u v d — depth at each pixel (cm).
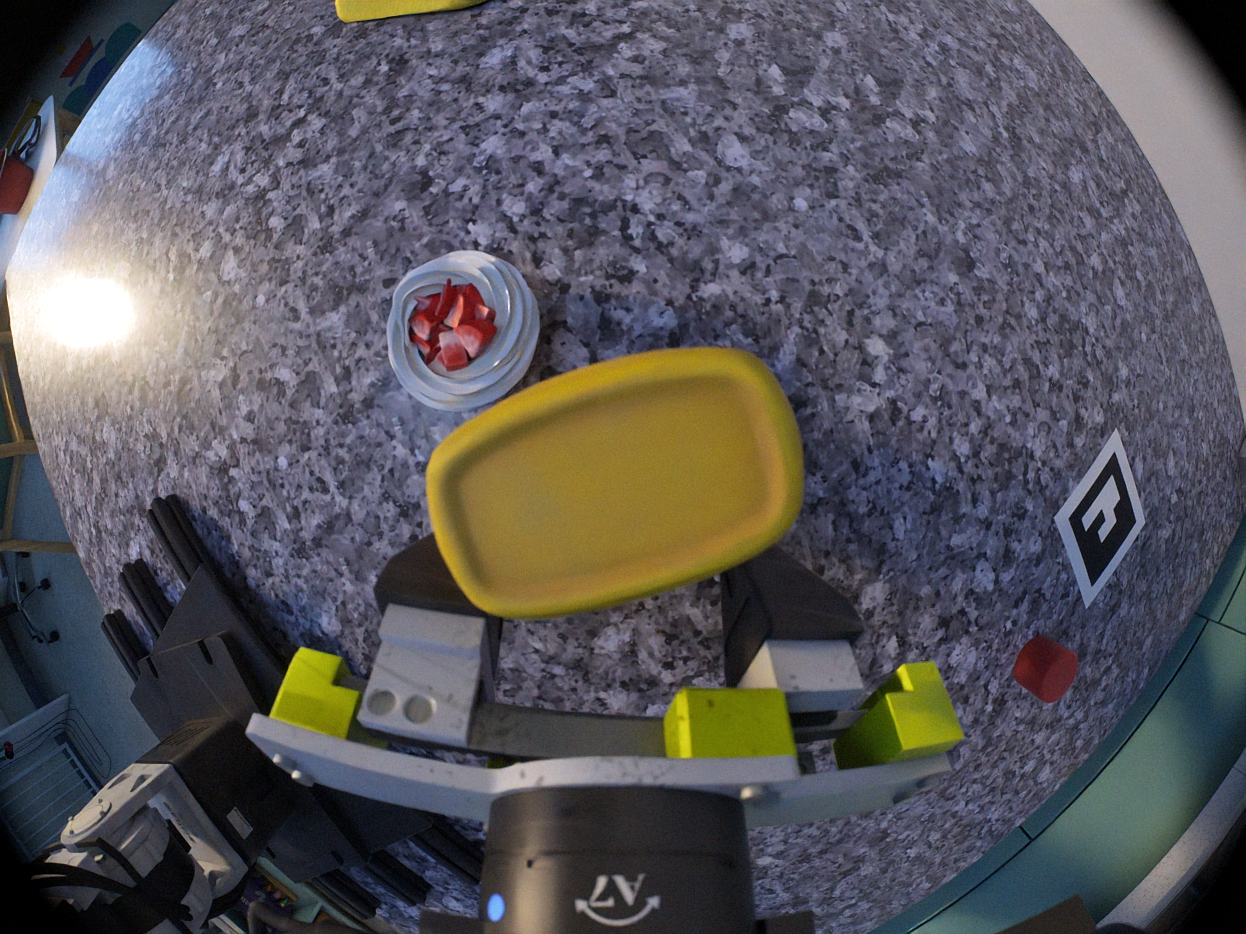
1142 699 35.1
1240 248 14.0
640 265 21.5
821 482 22.5
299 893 115.1
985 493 22.4
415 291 16.7
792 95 20.1
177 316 21.8
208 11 18.3
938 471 22.4
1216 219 15.1
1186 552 22.7
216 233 21.2
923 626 23.4
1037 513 22.5
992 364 21.6
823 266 21.3
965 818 25.3
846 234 21.1
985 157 20.1
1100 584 23.0
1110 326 21.0
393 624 9.4
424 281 16.9
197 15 18.3
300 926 5.6
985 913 31.3
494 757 8.6
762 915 26.4
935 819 25.2
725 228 21.2
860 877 25.9
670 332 21.8
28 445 47.3
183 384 22.3
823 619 10.8
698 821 6.9
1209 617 31.5
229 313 21.8
